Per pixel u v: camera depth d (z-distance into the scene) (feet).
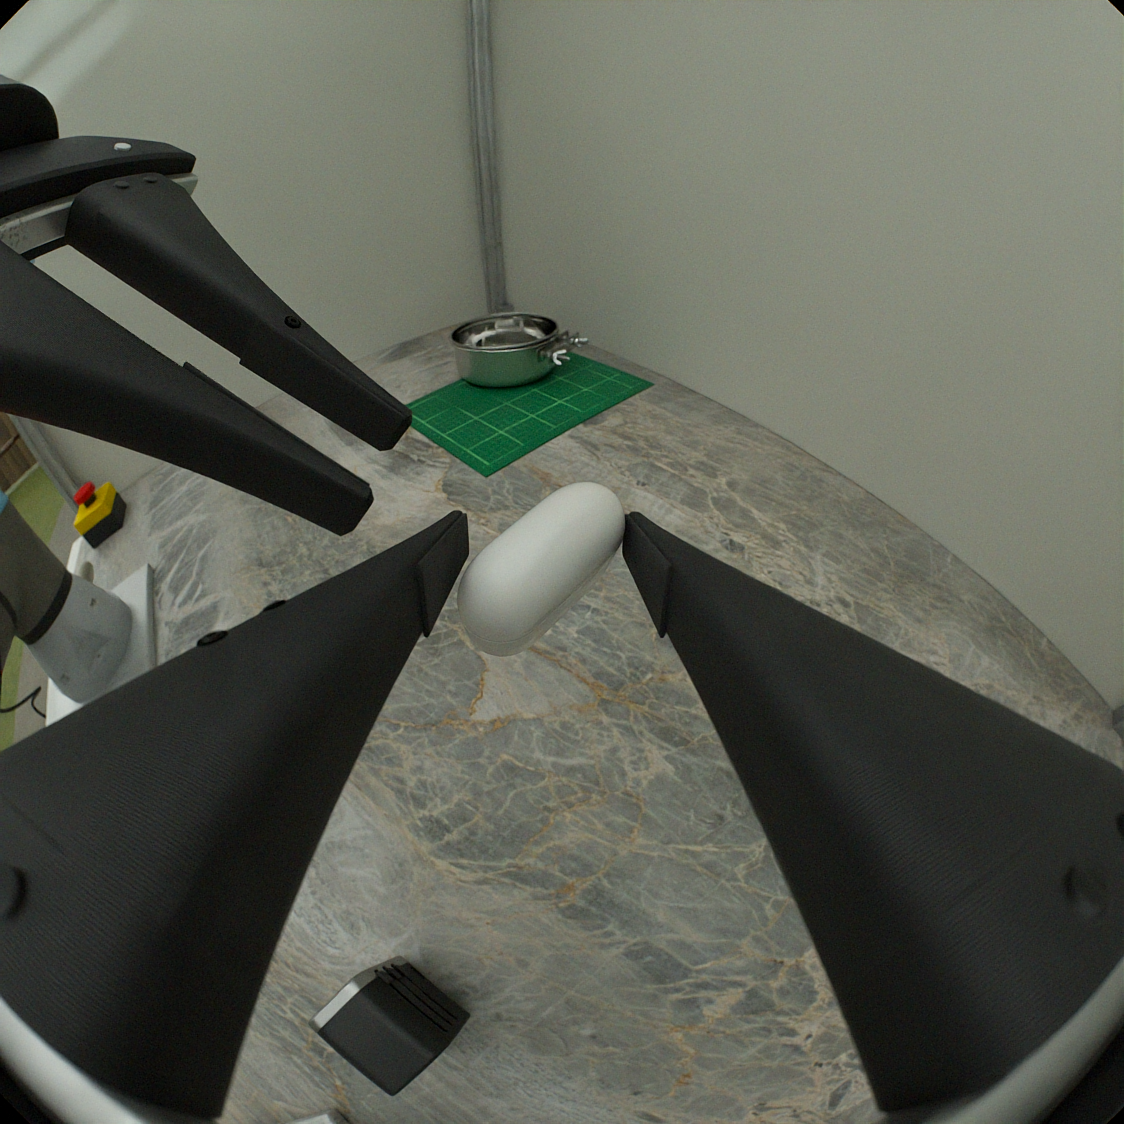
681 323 1.673
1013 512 0.921
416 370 2.030
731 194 1.126
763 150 0.923
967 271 0.695
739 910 0.606
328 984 0.479
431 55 1.133
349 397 0.273
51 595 0.631
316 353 0.249
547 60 1.116
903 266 0.852
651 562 0.267
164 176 0.167
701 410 1.720
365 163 1.444
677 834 0.720
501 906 0.631
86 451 1.256
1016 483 0.876
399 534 1.249
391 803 0.753
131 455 1.488
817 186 0.888
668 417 1.672
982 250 0.618
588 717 0.890
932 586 1.097
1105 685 0.701
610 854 0.700
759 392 1.574
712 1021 0.457
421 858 0.684
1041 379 0.665
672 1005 0.490
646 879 0.664
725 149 1.011
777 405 1.540
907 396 1.086
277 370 0.248
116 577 1.132
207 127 0.785
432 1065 0.393
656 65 0.892
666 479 1.406
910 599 1.068
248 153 1.025
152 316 1.209
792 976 0.495
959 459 1.027
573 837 0.723
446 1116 0.311
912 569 1.145
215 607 1.060
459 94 1.405
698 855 0.689
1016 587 0.993
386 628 0.179
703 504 1.327
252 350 0.233
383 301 2.081
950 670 0.900
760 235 1.160
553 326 1.869
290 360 0.245
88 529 1.179
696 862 0.680
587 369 1.952
